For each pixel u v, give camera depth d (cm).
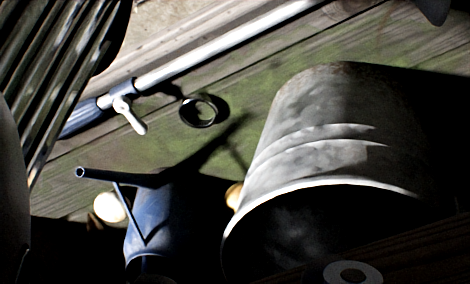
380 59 97.5
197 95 103.6
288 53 98.8
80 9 52.6
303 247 102.4
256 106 104.9
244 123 107.2
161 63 101.6
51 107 51.5
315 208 106.9
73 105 58.9
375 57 97.4
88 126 110.7
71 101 56.3
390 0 93.2
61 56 48.7
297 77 99.3
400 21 93.4
